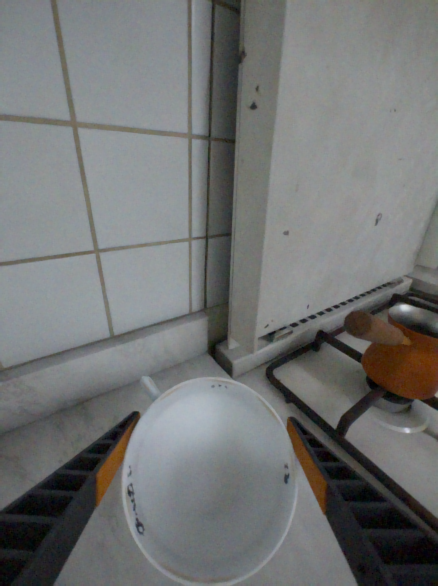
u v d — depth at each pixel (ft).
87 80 0.592
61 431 0.800
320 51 0.810
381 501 0.313
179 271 0.966
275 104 0.626
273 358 1.300
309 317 1.477
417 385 0.902
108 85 0.618
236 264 0.915
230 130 0.845
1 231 0.618
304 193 1.012
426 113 1.321
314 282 1.295
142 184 0.760
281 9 0.553
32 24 0.505
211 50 0.726
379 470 0.785
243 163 0.767
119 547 0.562
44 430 0.800
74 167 0.648
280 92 0.615
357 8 0.829
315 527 0.610
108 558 0.545
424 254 1.993
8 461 0.711
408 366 0.904
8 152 0.566
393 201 1.464
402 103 1.167
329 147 0.997
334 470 0.374
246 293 0.906
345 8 0.802
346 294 1.553
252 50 0.643
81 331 0.843
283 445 0.487
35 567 0.222
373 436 0.944
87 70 0.585
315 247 1.189
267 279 1.076
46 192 0.637
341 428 0.874
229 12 0.696
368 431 0.962
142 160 0.733
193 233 0.930
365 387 1.119
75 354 0.838
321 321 1.450
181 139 0.769
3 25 0.485
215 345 1.225
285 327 1.373
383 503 0.303
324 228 1.174
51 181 0.633
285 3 0.544
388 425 0.980
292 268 1.147
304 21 0.740
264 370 1.233
